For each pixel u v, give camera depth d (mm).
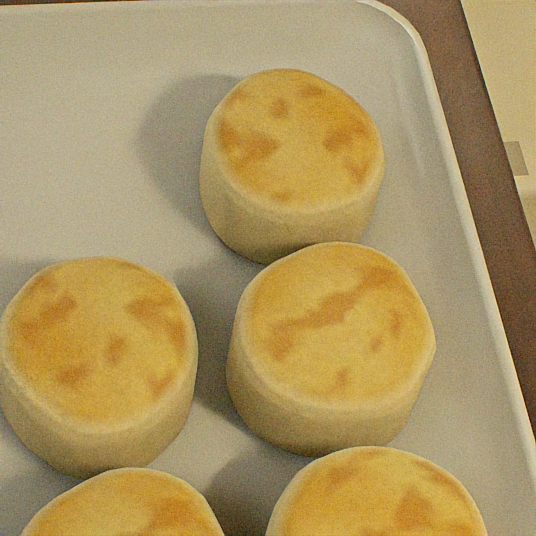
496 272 550
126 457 465
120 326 463
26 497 475
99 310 466
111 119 561
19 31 568
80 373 455
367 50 588
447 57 605
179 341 468
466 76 601
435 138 556
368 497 442
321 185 506
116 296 470
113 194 542
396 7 617
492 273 549
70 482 479
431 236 543
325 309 475
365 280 484
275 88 525
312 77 533
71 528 428
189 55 580
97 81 570
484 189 570
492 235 559
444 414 508
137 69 576
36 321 464
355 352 469
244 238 520
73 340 459
